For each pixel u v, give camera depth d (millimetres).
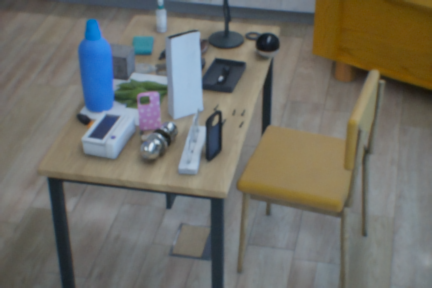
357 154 3214
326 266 3731
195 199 4108
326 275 3686
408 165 4326
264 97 4022
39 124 4634
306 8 5467
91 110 3306
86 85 3245
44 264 3745
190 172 2993
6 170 4299
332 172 3479
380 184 4200
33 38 5424
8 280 3666
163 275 3687
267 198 3462
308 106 4773
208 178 2978
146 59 3655
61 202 3130
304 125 4620
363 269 3715
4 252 3809
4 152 4424
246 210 3516
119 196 4128
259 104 4792
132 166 3036
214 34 3806
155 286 3633
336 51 4917
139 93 3351
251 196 3484
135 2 5741
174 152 3104
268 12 5592
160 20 3819
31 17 5661
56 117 4689
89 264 3744
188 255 3785
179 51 3151
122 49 3502
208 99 3395
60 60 5197
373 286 3632
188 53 3174
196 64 3210
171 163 3050
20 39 5414
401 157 4381
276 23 5584
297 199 3377
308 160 3546
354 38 4836
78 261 3760
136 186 2979
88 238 3882
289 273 3696
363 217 3829
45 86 4953
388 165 4326
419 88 4925
